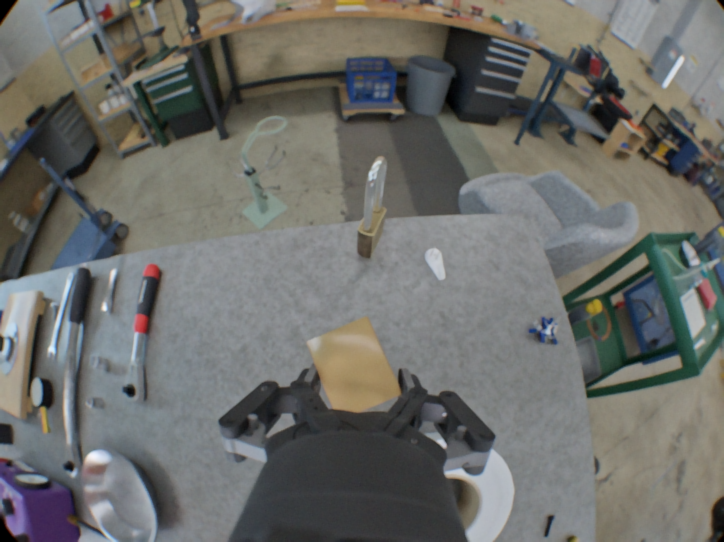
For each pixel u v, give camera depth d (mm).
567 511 195
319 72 1997
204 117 1693
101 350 261
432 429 261
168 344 282
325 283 333
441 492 60
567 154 1991
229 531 184
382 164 236
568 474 223
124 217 1416
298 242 357
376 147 1735
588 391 751
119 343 271
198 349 284
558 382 284
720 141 1971
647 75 1556
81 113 1338
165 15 1052
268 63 1802
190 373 270
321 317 314
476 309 327
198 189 1525
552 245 603
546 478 224
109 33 914
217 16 1253
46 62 705
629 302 1133
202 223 1405
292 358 291
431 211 1506
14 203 990
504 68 1433
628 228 510
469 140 1864
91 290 300
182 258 337
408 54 1911
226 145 1729
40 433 166
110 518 138
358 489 52
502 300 334
